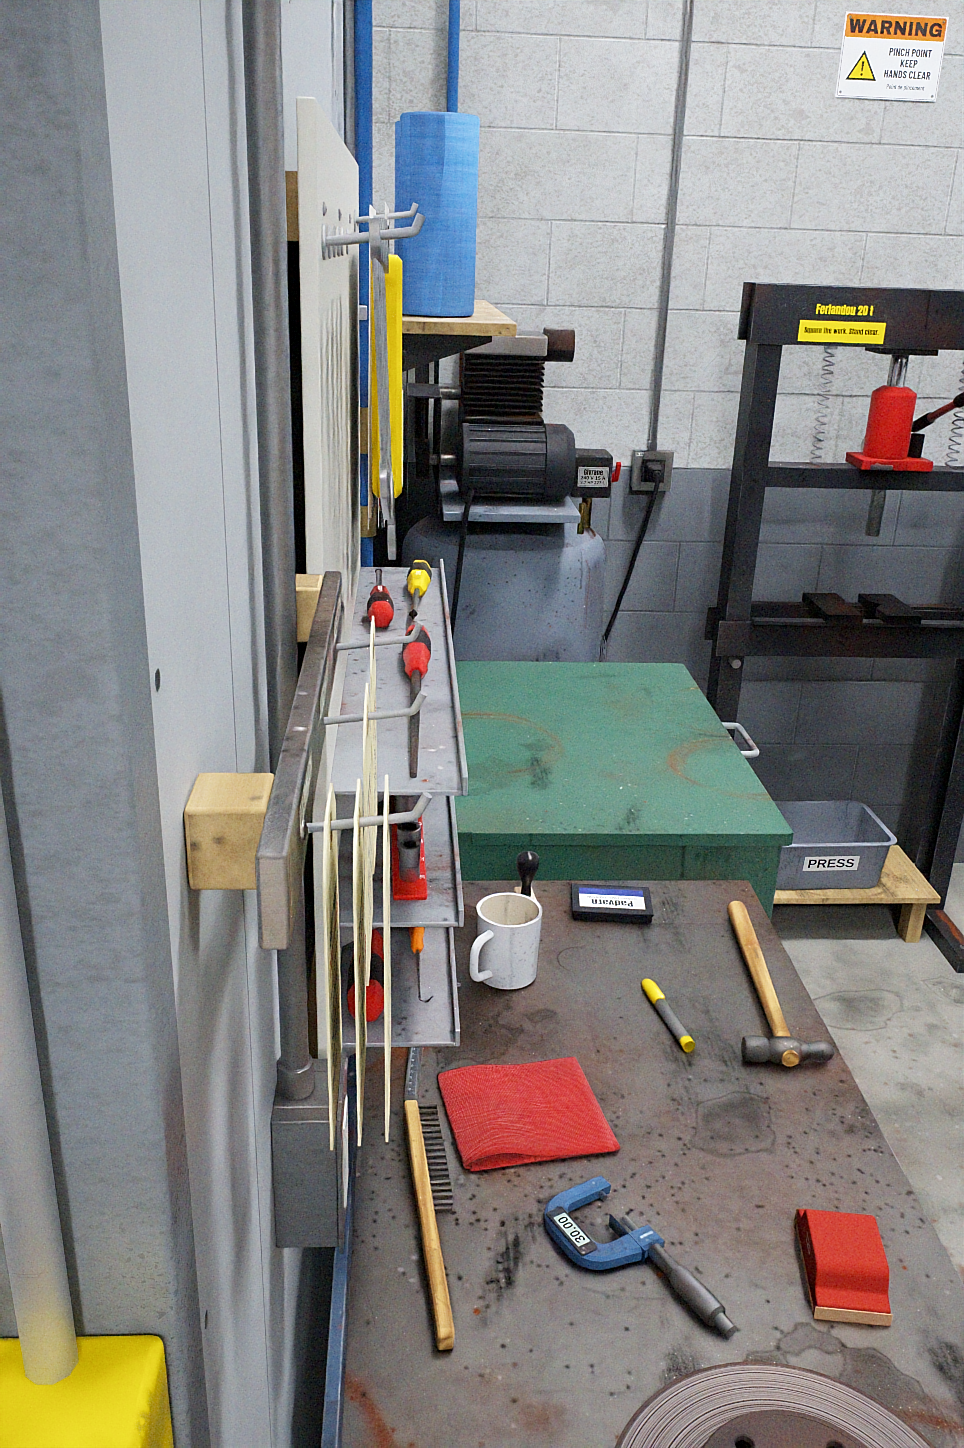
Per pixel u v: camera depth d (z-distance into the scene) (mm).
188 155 455
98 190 311
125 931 375
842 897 3174
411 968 1076
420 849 981
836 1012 2942
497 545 2676
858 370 3099
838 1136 1251
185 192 450
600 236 2938
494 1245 1100
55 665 340
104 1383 418
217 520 536
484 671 2525
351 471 1222
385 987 486
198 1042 496
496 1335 1009
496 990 1477
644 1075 1334
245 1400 658
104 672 342
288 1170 791
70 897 369
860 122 2873
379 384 796
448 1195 1130
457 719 993
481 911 1489
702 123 2854
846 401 3128
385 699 1063
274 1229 807
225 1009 573
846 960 3161
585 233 2933
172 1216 426
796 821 3377
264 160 581
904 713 3483
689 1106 1288
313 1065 799
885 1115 2594
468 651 2739
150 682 396
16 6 278
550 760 2101
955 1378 983
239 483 606
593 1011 1443
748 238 2960
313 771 540
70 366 310
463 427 2597
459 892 955
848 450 3178
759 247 2969
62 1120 401
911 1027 2894
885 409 2793
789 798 3568
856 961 3158
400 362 1101
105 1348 431
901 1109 2614
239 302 600
